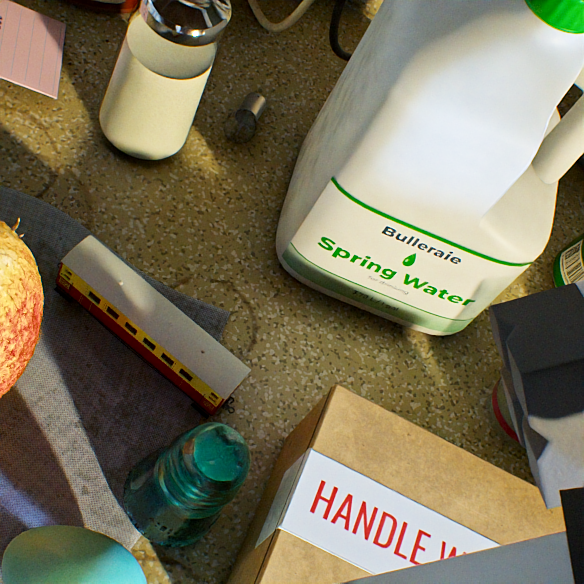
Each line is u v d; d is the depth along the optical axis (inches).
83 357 24.71
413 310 27.25
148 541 23.24
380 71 22.08
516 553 2.79
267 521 22.18
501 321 4.40
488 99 21.62
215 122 29.38
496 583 2.69
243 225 28.06
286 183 29.21
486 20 21.92
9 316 19.82
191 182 28.15
